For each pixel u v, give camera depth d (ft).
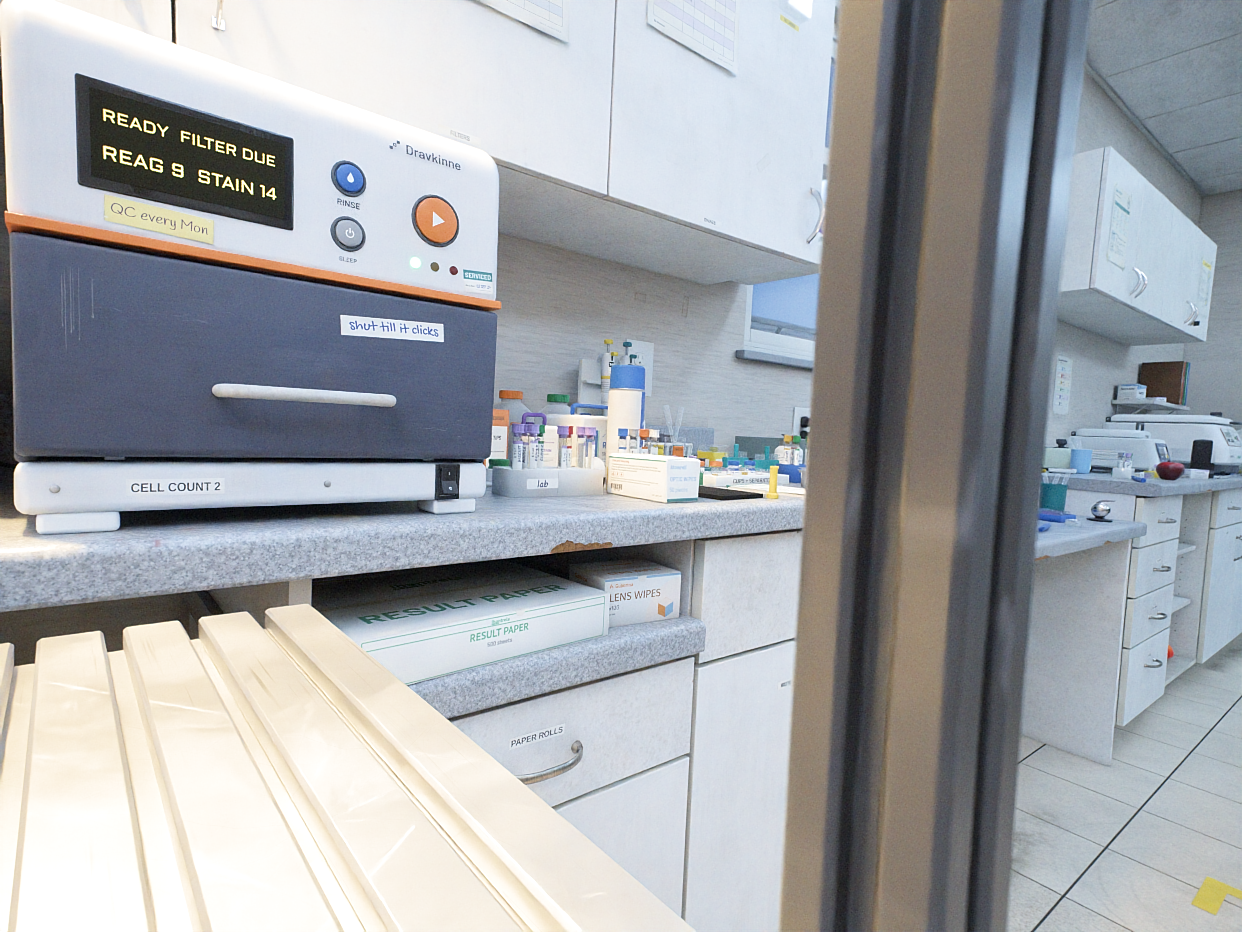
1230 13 8.844
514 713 2.249
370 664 1.030
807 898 0.268
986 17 0.215
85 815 0.632
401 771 0.772
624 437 3.133
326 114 1.758
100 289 1.493
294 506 2.125
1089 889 5.068
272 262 1.695
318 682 1.023
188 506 1.666
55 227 1.436
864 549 0.257
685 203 3.825
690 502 2.775
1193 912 4.902
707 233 4.051
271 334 1.712
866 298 0.248
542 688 2.262
